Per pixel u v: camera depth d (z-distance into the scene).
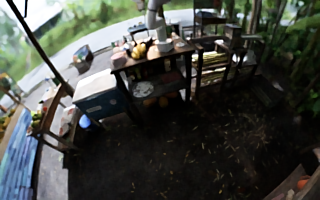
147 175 1.132
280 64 1.783
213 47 2.649
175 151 1.261
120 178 1.136
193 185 0.992
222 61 1.289
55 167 1.249
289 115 1.155
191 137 1.334
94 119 1.339
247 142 1.138
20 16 0.452
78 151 1.386
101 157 1.324
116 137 1.486
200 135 1.329
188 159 1.178
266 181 0.785
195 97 1.632
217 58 1.304
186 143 1.299
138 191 1.027
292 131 0.999
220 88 1.647
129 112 1.429
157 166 1.183
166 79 1.241
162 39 0.853
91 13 7.468
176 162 1.180
